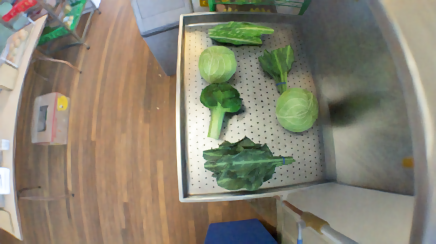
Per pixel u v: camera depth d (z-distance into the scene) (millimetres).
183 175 562
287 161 572
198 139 615
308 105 502
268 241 867
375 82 346
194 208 1335
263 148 576
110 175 1368
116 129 1454
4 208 570
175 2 866
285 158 569
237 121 630
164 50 1169
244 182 522
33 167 1333
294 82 665
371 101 368
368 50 352
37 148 1382
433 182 54
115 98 1513
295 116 512
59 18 1080
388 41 85
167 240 1267
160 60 1271
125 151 1416
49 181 1316
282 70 635
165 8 873
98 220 1272
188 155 603
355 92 431
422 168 63
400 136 273
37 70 1587
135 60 1594
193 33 704
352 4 365
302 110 503
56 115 1266
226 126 626
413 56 70
